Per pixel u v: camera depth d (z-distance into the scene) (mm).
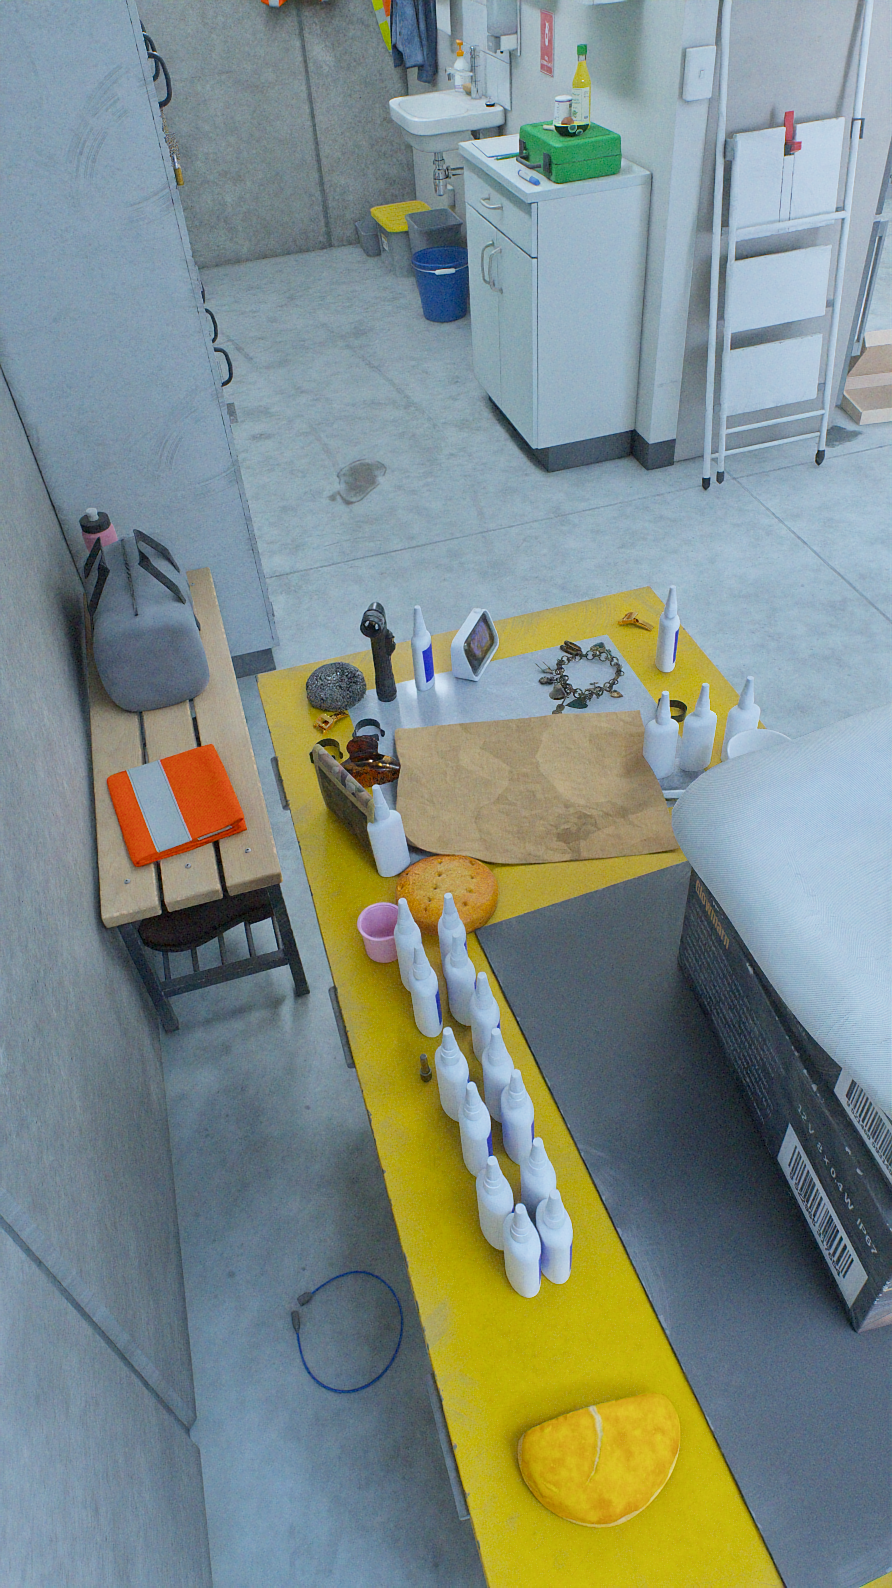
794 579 3052
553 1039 969
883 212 5473
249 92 5109
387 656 1313
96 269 2105
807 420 3676
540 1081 944
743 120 2937
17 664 1617
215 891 1732
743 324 3181
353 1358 1593
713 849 792
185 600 2086
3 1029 1107
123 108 1942
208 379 2312
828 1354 763
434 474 3685
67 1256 1131
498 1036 843
